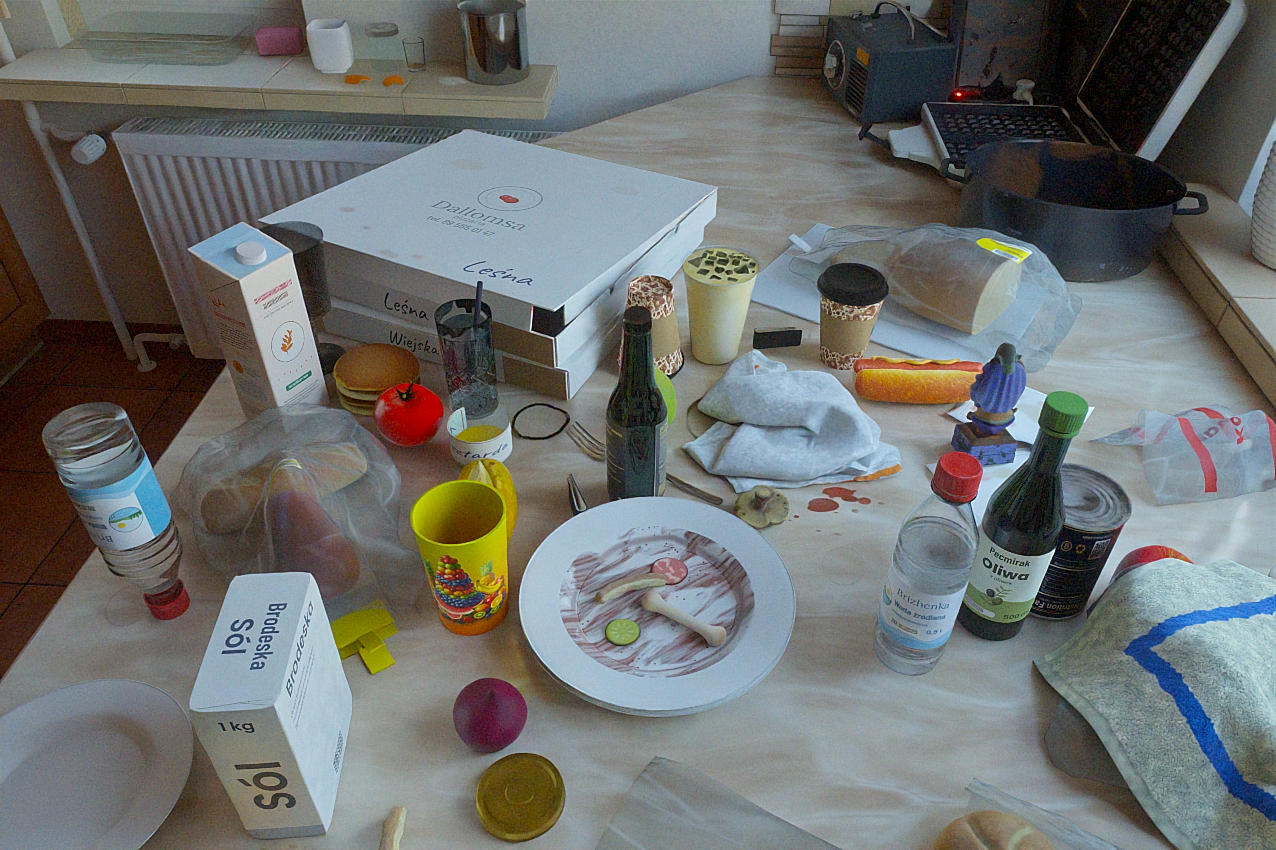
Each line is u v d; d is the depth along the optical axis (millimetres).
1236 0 1344
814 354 1200
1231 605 772
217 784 738
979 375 986
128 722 766
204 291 985
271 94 1913
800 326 1251
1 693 801
